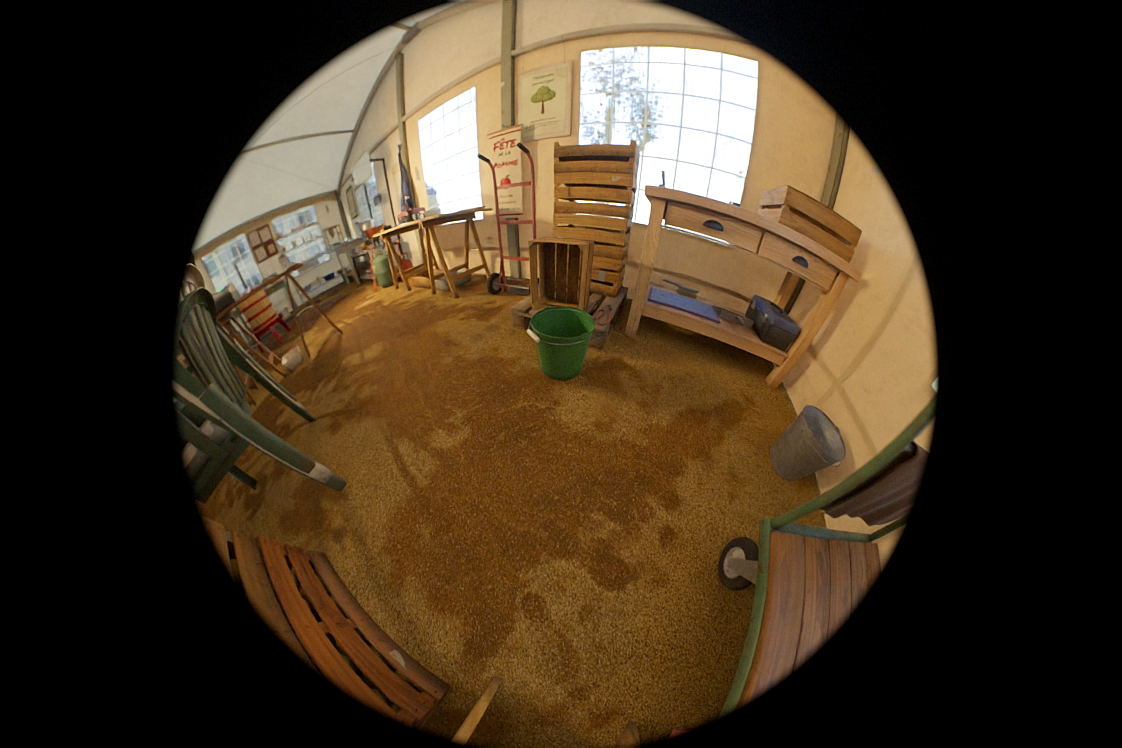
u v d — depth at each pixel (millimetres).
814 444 378
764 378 978
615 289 1318
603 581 387
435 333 1269
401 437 694
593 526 507
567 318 975
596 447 707
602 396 886
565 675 190
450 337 1227
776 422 727
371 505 477
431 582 350
